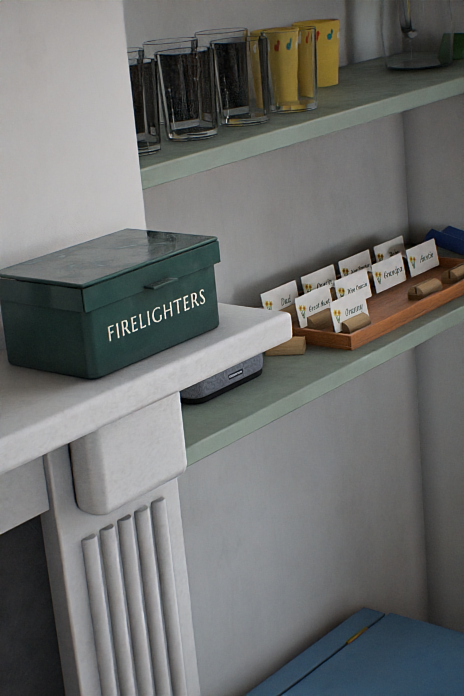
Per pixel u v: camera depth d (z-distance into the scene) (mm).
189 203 2092
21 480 1307
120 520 1403
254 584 2335
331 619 2527
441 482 2684
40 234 1325
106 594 1406
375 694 2256
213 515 2228
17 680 1357
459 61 2258
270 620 2382
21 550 1340
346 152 2386
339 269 2244
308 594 2461
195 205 2103
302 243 2322
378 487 2595
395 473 2635
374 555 2613
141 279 1208
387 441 2600
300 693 2279
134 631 1439
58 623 1385
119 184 1399
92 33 1345
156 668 1474
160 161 1602
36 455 1100
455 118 2440
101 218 1385
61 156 1334
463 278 2263
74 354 1188
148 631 1462
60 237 1346
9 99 1276
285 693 2283
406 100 1962
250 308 1357
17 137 1289
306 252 2333
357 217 2435
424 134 2488
